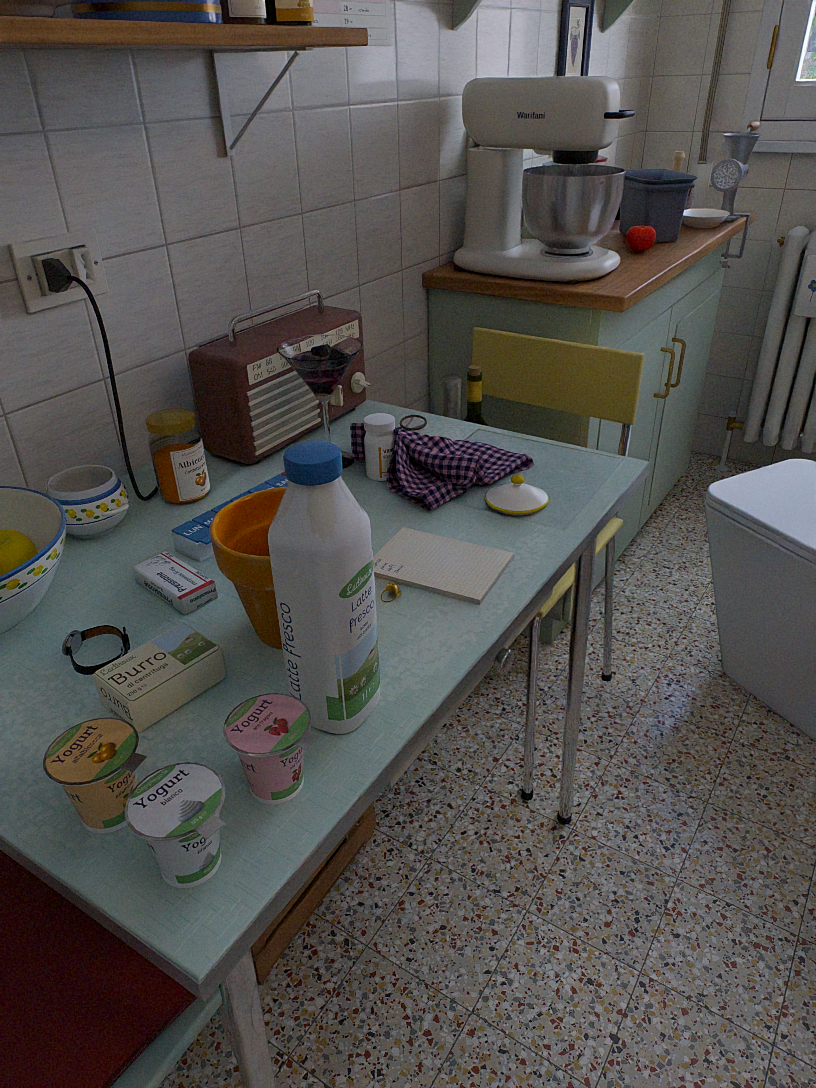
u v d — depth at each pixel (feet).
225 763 2.192
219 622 2.749
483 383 5.421
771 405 8.446
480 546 3.095
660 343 6.328
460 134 5.475
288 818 2.027
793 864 4.725
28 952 2.625
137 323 3.641
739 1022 3.971
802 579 5.199
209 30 2.793
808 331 7.955
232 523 2.614
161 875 1.895
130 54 3.271
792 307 7.936
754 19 7.455
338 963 4.264
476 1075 3.788
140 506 3.494
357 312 4.161
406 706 2.368
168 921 1.794
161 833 1.727
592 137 4.827
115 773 1.910
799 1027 3.948
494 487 3.478
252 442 3.717
